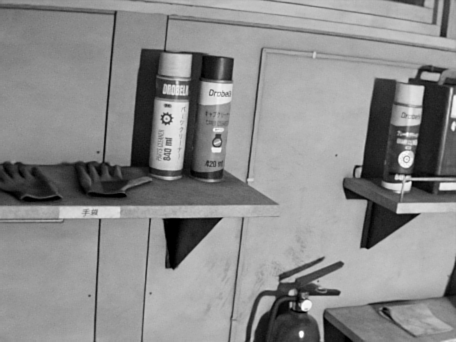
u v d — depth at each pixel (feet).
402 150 5.042
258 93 4.983
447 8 5.495
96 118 4.606
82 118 4.569
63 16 4.355
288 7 5.037
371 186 5.231
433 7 5.596
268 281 5.425
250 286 5.375
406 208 4.843
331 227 5.526
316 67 5.135
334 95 5.249
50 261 4.718
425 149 5.250
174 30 4.663
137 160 4.778
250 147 5.089
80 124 4.574
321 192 5.411
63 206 3.678
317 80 5.164
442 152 5.115
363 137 5.438
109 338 5.018
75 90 4.506
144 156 4.790
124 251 4.901
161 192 4.164
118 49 4.540
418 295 6.069
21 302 4.705
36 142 4.488
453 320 5.647
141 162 4.792
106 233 4.818
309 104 5.187
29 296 4.717
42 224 4.635
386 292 5.914
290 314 5.225
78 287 4.842
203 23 4.727
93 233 4.791
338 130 5.336
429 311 5.694
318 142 5.294
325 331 5.763
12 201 3.642
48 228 4.658
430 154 5.201
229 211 4.060
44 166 4.478
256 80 4.979
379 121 5.460
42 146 4.510
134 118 4.698
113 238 4.847
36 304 4.751
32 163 4.511
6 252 4.582
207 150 4.492
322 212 5.459
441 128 5.091
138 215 3.854
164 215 3.913
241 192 4.368
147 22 4.569
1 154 4.416
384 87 5.403
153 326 5.142
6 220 4.521
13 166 4.388
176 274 5.110
